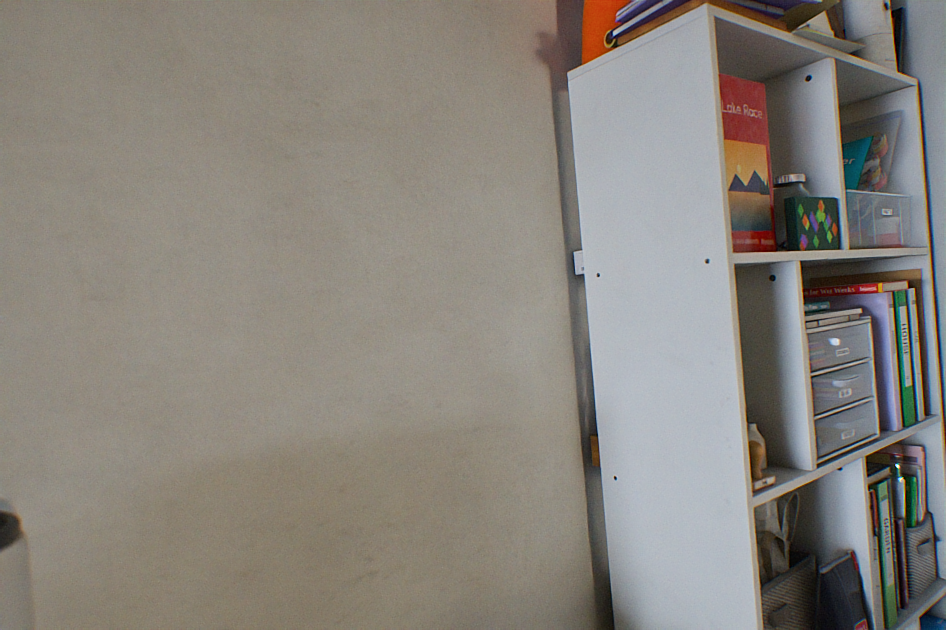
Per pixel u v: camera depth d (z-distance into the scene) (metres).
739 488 0.988
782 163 1.291
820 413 1.150
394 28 1.047
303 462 0.929
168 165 0.837
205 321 0.857
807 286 1.663
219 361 0.866
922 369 1.452
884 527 1.278
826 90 1.213
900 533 1.343
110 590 0.780
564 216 1.260
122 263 0.801
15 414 0.732
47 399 0.750
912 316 1.398
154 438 0.815
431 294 1.070
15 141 0.741
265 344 0.903
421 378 1.052
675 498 1.087
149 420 0.813
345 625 0.957
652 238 1.082
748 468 0.985
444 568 1.064
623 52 1.099
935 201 1.464
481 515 1.113
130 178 0.810
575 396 1.259
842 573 1.198
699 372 1.029
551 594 1.202
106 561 0.779
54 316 0.757
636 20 1.051
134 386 0.804
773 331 1.138
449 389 1.083
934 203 1.466
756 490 1.019
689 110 1.005
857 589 1.212
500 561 1.133
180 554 0.828
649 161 1.074
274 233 0.917
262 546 0.889
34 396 0.743
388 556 1.004
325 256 0.961
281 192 0.925
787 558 1.255
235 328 0.880
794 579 1.206
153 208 0.825
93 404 0.777
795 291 1.101
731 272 0.978
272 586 0.896
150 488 0.810
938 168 1.454
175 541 0.825
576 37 1.299
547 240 1.230
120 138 0.805
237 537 0.870
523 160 1.202
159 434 0.819
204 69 0.869
